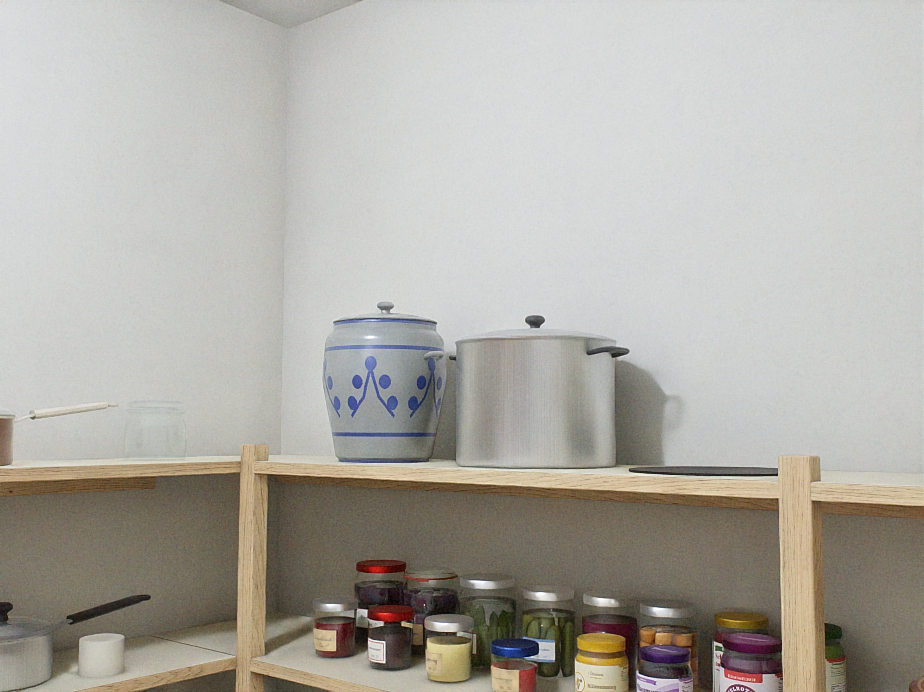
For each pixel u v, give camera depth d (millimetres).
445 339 1978
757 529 1547
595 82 1792
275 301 2280
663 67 1706
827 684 1356
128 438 1971
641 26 1739
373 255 2121
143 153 2030
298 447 2232
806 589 1155
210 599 2102
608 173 1762
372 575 2062
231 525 2153
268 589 2223
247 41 2254
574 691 1561
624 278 1727
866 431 1453
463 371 1587
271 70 2304
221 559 2129
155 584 2002
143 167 2028
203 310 2125
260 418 2229
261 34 2287
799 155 1544
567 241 1808
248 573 1790
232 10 2225
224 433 2151
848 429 1469
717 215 1624
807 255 1525
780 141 1565
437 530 1959
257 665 1760
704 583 1597
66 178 1896
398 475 1575
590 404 1531
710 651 1583
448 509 1944
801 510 1165
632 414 1700
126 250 1988
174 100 2094
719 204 1623
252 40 2265
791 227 1544
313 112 2274
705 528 1602
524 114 1889
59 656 1786
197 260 2119
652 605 1529
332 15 2255
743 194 1598
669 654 1362
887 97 1465
